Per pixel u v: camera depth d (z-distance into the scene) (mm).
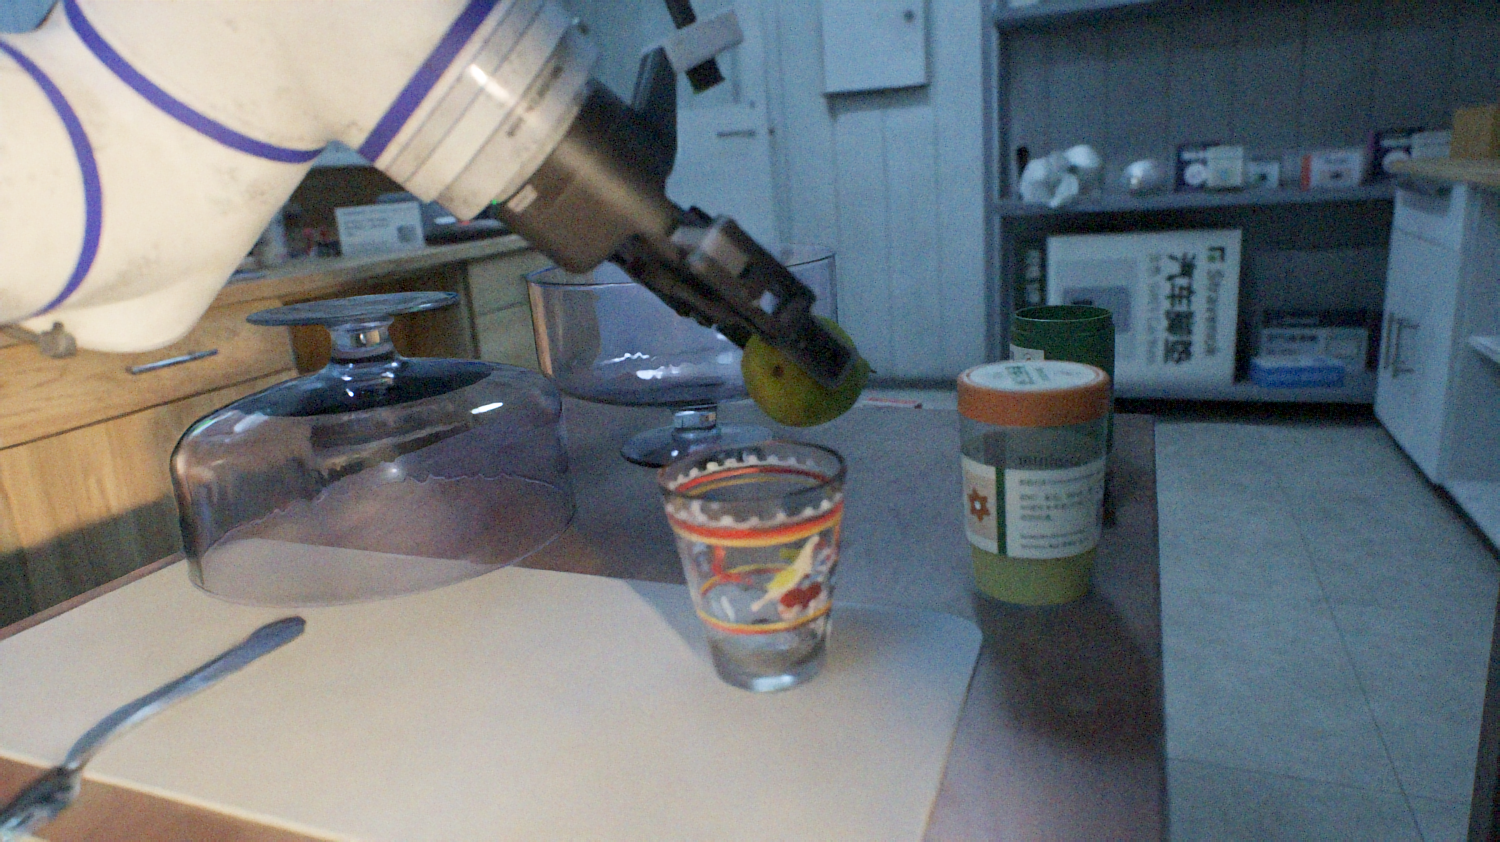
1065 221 3338
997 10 2882
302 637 488
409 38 340
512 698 416
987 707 388
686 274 416
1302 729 1460
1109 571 500
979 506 466
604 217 395
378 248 2151
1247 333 3216
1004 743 364
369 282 1991
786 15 3510
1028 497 448
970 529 479
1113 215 3275
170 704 417
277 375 1761
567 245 404
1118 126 3198
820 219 3664
